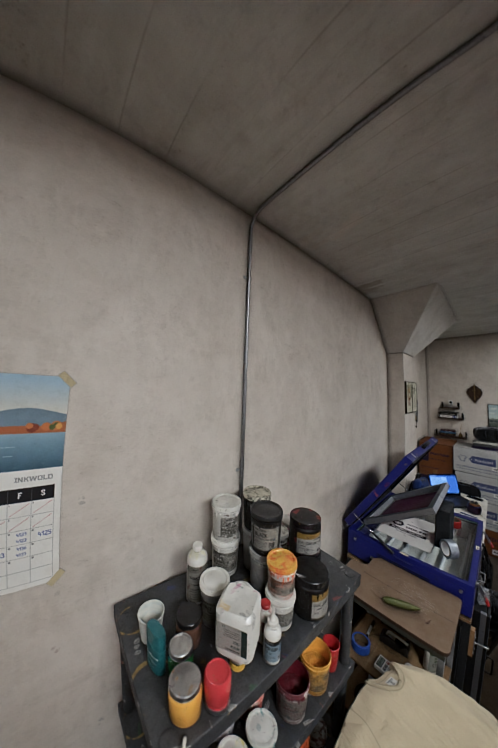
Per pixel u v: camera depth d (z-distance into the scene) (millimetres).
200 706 375
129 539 702
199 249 941
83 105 629
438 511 1304
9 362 543
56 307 617
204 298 946
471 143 689
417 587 1067
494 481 2375
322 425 1479
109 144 717
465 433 3192
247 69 554
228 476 974
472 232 1134
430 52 472
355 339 1884
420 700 605
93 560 630
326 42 483
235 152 811
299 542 754
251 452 1067
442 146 718
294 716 553
